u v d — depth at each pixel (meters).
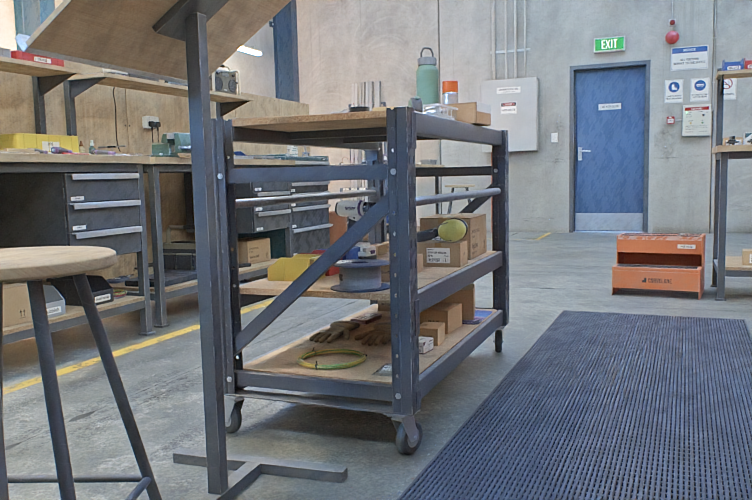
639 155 8.777
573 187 9.043
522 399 2.428
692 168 8.467
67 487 1.064
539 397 2.444
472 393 2.538
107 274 4.285
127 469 1.941
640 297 4.360
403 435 1.958
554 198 9.108
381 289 2.033
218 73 4.830
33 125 3.768
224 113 5.192
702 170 8.428
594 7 8.689
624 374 2.691
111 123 4.294
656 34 8.461
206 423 1.692
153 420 2.334
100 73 3.774
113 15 1.459
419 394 1.964
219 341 1.687
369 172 1.916
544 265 5.957
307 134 2.399
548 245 7.564
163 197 4.747
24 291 2.980
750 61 4.392
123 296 3.583
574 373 2.721
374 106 9.899
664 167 8.581
